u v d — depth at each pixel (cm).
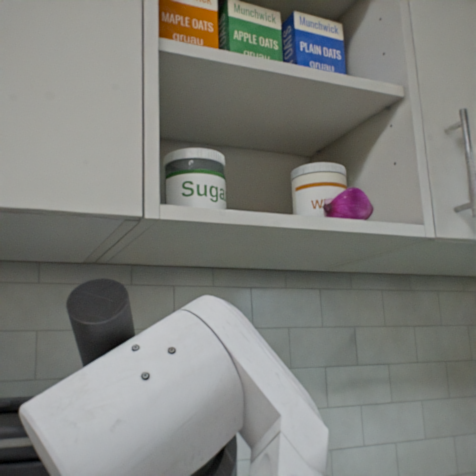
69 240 77.6
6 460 56.1
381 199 94.1
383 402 113.4
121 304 31.7
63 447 25.5
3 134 62.6
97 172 66.0
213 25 90.6
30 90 64.8
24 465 56.2
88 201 64.8
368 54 99.6
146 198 67.8
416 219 86.2
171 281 100.9
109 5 71.2
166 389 28.0
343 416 109.1
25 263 91.5
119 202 66.3
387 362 115.8
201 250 88.0
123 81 69.7
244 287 106.4
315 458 27.6
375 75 97.4
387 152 93.4
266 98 89.0
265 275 108.7
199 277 103.2
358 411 110.7
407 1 93.4
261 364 29.7
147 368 28.4
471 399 122.6
